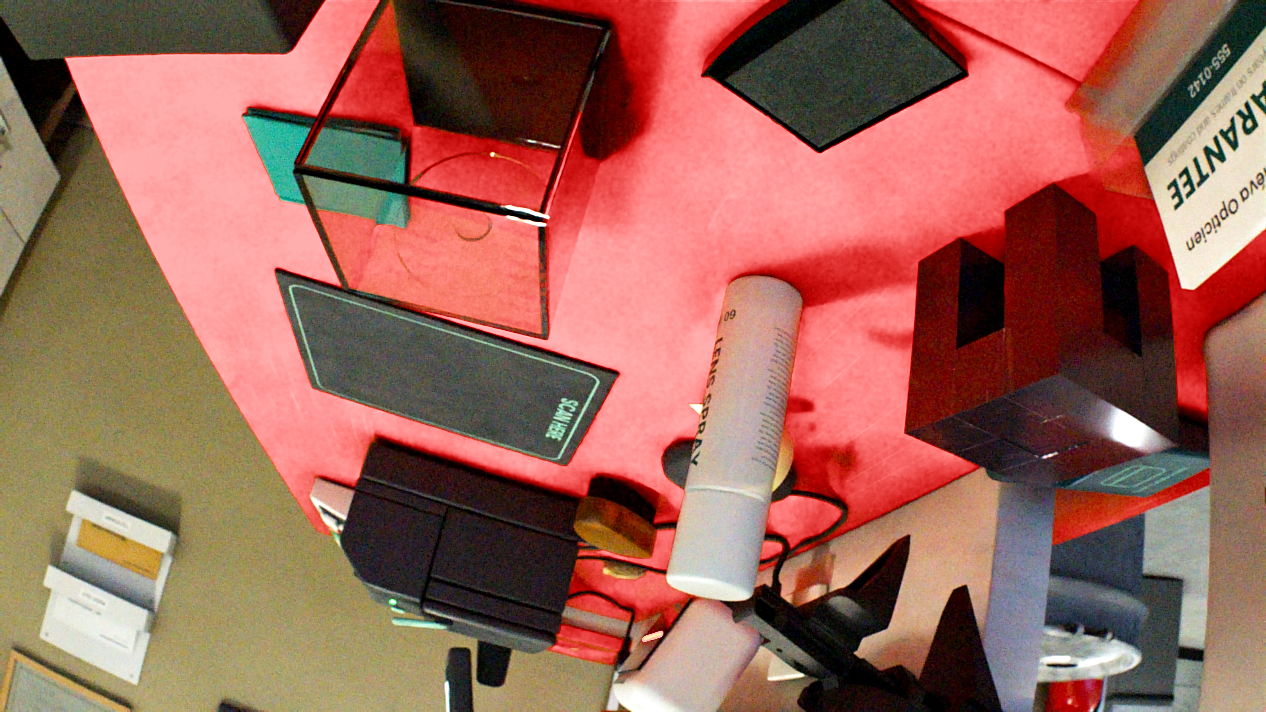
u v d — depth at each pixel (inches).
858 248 13.71
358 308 19.78
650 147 12.64
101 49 7.88
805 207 13.09
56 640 59.37
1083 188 11.00
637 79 11.38
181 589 64.56
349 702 64.68
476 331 19.60
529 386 21.71
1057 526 23.36
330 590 67.89
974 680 15.04
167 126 14.51
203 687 61.91
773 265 14.73
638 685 19.87
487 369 21.33
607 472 27.02
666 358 18.86
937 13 9.22
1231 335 12.26
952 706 15.04
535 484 30.12
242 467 69.87
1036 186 11.27
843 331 16.17
